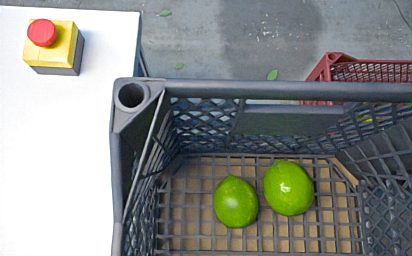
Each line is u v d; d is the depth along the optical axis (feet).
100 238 1.587
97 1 5.161
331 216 1.862
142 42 4.985
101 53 1.841
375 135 1.475
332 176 1.879
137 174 1.023
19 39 1.858
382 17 5.145
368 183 1.742
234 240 1.823
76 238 1.585
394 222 1.538
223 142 1.660
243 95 1.049
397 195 1.512
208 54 4.946
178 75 4.852
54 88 1.784
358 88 1.005
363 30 5.081
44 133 1.718
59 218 1.608
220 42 5.000
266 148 1.810
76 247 1.575
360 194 1.851
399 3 5.214
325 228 1.845
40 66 1.706
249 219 1.635
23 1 5.145
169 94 1.053
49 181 1.654
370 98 1.055
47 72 1.768
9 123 1.730
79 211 1.618
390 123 1.306
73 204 1.627
